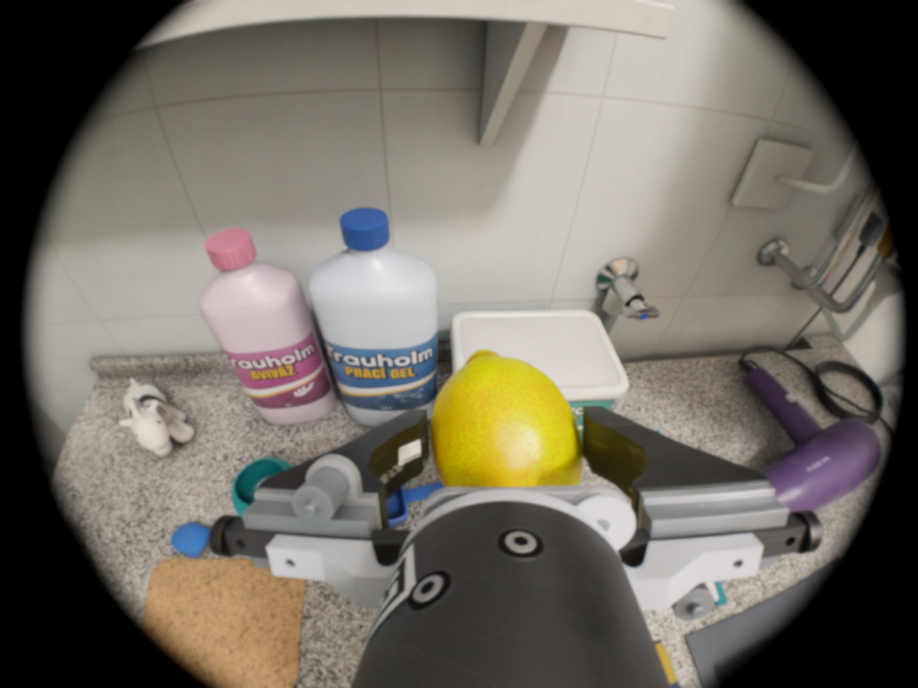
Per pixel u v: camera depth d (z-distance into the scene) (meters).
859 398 0.528
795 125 0.355
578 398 0.366
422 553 0.073
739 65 0.311
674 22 0.285
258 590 0.331
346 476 0.111
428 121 0.333
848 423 0.398
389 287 0.319
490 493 0.085
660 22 0.169
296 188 0.363
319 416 0.469
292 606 0.325
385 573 0.090
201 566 0.340
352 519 0.105
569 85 0.321
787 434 0.459
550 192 0.396
